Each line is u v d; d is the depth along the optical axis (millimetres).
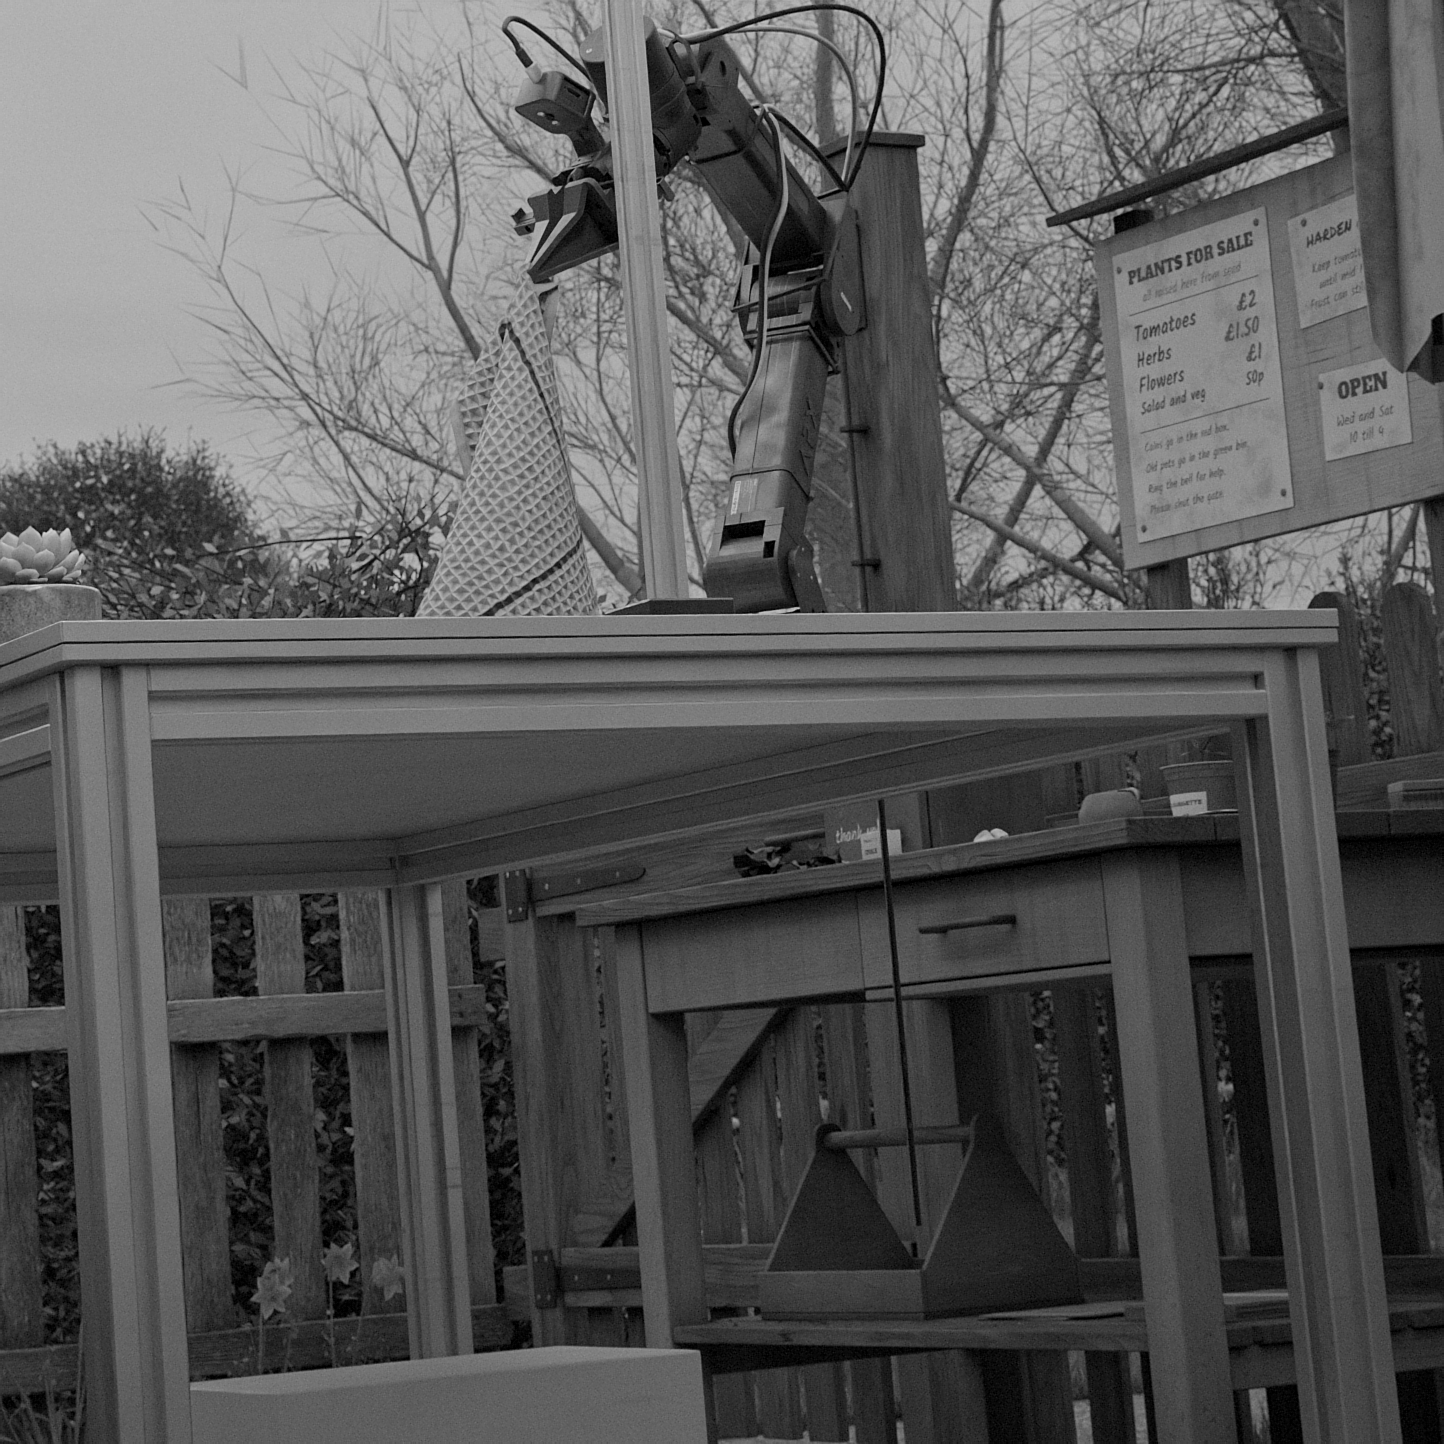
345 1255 6654
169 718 2368
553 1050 6615
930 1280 4908
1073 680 2662
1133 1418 5437
